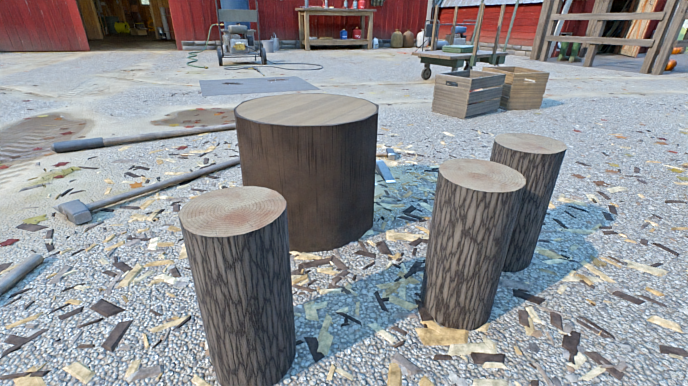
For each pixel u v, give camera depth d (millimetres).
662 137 2298
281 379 738
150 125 2443
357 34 8603
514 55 7532
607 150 2063
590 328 867
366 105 1183
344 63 5972
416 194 1523
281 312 673
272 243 594
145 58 6259
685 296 978
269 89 3713
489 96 2754
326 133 967
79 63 5461
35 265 1048
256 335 645
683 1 4530
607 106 3115
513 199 705
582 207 1432
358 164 1069
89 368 759
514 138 1000
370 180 1172
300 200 1048
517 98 2920
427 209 1403
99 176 1660
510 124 2562
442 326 869
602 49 8626
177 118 2620
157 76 4426
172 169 1745
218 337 644
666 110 2985
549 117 2754
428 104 3145
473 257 759
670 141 2224
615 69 5424
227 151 1989
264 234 572
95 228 1255
